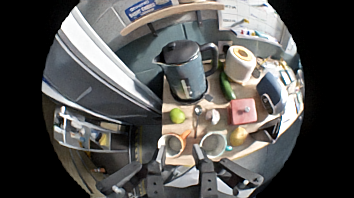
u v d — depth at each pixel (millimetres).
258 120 220
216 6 94
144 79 609
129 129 1375
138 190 712
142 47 362
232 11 148
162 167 70
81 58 113
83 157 1050
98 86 224
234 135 222
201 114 326
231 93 274
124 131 1380
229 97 276
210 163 58
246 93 291
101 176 771
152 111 509
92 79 185
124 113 605
